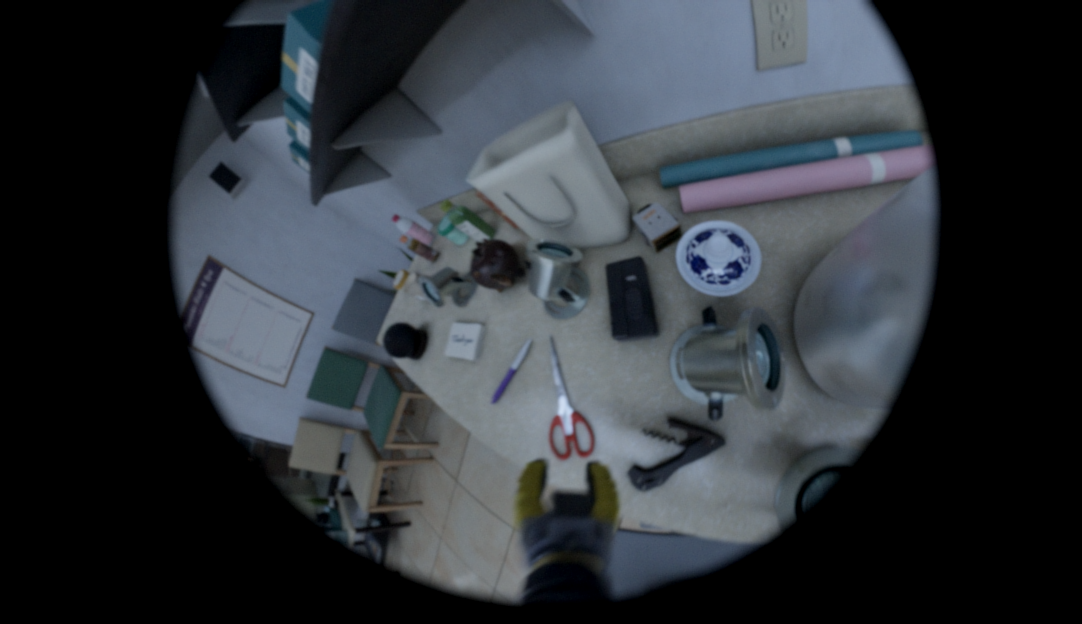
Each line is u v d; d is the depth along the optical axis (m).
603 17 0.239
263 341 0.775
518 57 0.314
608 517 0.078
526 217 0.363
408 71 0.359
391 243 1.677
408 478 1.038
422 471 1.045
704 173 0.333
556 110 0.298
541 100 0.375
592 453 0.213
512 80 0.352
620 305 0.291
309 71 0.193
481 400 0.339
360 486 0.674
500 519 0.683
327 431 0.844
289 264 1.039
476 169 0.335
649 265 0.333
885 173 0.139
